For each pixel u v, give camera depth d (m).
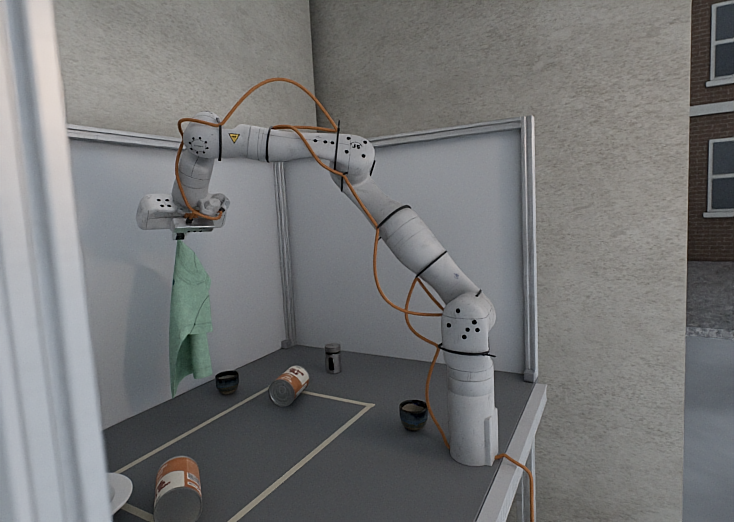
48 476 0.181
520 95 1.591
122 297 1.161
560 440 1.656
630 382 1.520
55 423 0.190
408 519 0.740
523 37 1.564
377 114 1.876
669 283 1.433
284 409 1.178
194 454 0.979
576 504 1.653
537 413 1.114
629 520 1.570
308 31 1.925
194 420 1.142
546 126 1.560
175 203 1.033
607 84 1.456
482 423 0.871
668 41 1.365
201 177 0.969
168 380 1.280
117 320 1.149
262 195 1.618
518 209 1.286
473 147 1.329
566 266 1.579
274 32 1.737
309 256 1.670
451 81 1.707
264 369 1.488
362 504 0.783
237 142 0.914
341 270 1.607
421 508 0.765
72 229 0.189
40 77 0.178
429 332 1.466
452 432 0.902
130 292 1.180
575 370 1.603
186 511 0.744
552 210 1.581
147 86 1.274
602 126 1.476
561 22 1.501
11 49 0.176
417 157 1.418
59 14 1.074
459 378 0.871
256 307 1.592
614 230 1.493
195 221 1.018
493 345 1.366
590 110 1.488
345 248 1.588
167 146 1.242
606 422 1.571
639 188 1.444
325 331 1.673
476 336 0.847
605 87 1.460
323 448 0.975
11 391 0.170
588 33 1.466
